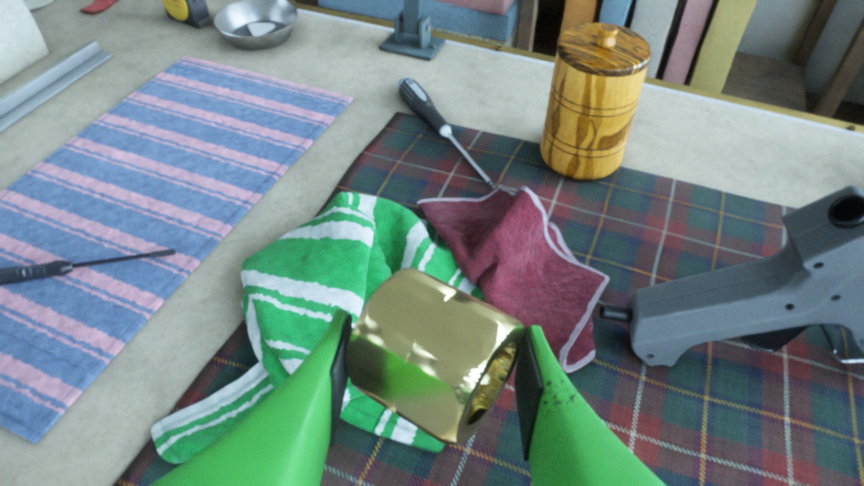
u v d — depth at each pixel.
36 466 0.437
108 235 0.594
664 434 0.457
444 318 0.136
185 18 0.885
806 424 0.463
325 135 0.713
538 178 0.660
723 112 0.753
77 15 0.924
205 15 0.891
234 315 0.533
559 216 0.620
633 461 0.109
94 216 0.612
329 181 0.657
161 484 0.094
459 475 0.435
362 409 0.466
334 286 0.496
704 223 0.614
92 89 0.780
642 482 0.104
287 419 0.111
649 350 0.477
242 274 0.523
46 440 0.451
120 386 0.483
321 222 0.541
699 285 0.454
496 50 0.858
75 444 0.449
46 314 0.527
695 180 0.663
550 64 0.835
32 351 0.501
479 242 0.548
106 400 0.475
